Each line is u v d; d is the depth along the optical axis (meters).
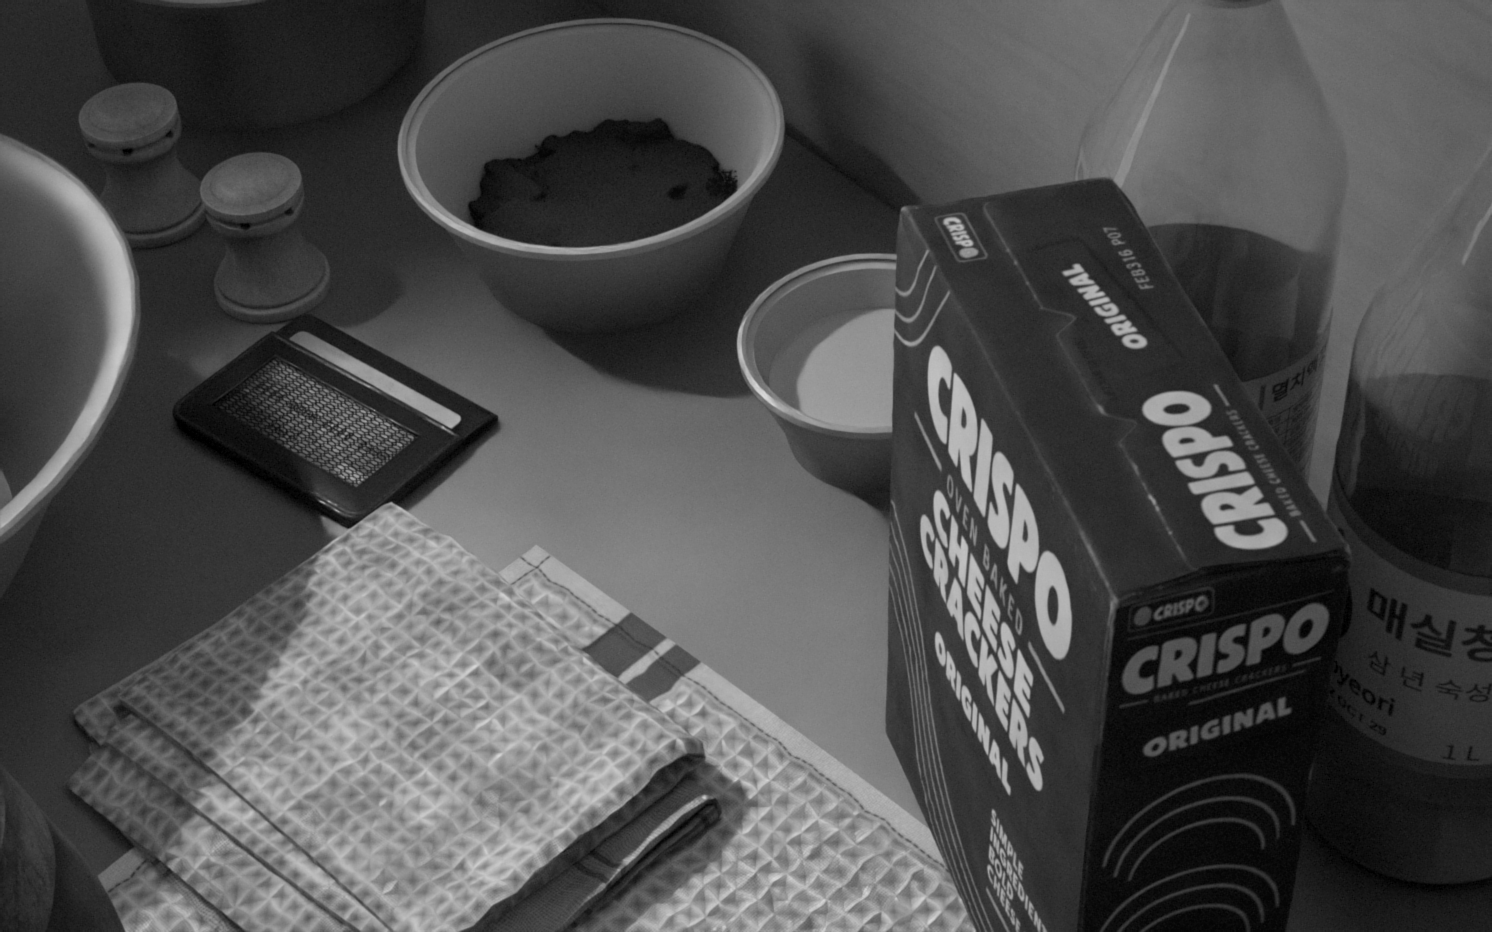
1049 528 0.634
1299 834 0.675
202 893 0.814
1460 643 0.723
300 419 0.969
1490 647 0.722
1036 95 0.951
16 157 0.946
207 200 0.992
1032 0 0.926
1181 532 0.614
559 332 1.007
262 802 0.825
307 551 0.929
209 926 0.811
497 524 0.934
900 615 0.797
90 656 0.898
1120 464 0.633
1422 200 0.819
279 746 0.841
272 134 1.106
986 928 0.762
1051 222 0.705
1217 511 0.620
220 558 0.928
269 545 0.932
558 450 0.960
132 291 0.886
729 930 0.801
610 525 0.931
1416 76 0.795
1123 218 0.707
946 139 1.011
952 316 0.682
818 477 0.941
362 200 1.071
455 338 1.007
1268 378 0.773
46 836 0.637
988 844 0.739
